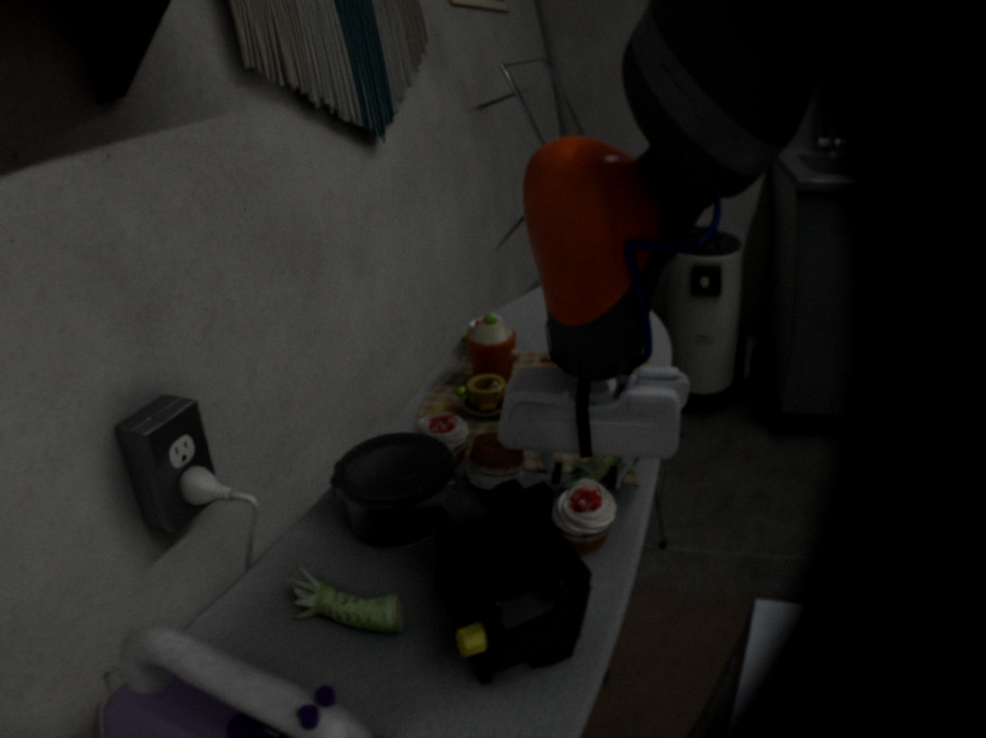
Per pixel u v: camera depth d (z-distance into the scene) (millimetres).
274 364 825
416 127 1126
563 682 354
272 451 831
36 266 580
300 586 574
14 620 565
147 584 684
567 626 361
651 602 1150
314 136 880
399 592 523
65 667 607
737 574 1045
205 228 729
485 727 349
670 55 269
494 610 362
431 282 1173
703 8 234
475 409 757
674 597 1118
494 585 391
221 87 743
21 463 573
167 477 632
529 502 446
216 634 540
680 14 253
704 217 1832
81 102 606
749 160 256
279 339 831
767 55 207
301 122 857
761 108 225
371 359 1008
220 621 556
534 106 1858
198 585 743
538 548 394
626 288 416
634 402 471
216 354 748
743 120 239
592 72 2000
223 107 746
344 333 944
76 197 607
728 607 976
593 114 2064
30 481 579
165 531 701
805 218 1155
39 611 585
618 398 484
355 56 907
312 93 835
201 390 733
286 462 854
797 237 1200
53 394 596
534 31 1975
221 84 743
